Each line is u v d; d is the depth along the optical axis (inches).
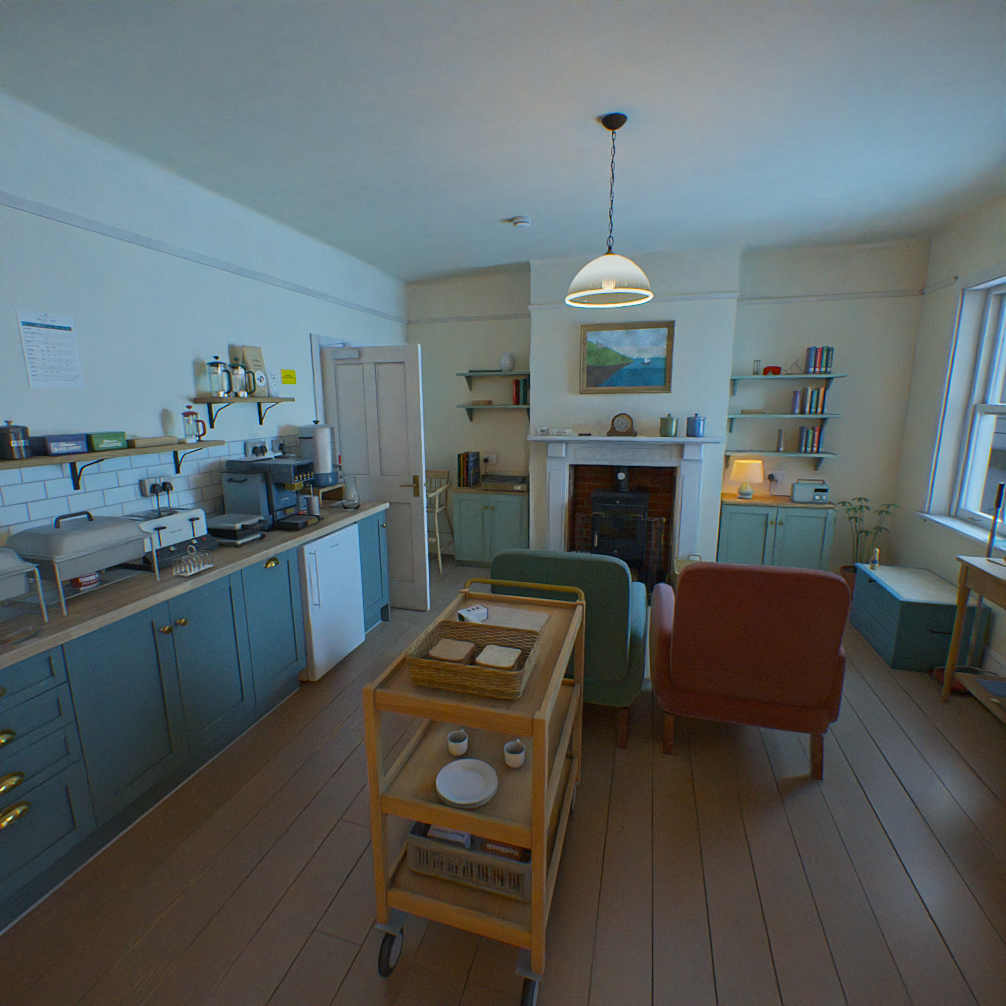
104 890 68.93
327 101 78.66
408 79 73.48
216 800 84.29
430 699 50.88
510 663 54.49
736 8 60.71
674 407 165.44
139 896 68.04
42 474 83.03
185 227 106.09
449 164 100.18
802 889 67.99
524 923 54.47
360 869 71.60
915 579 131.99
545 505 184.37
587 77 73.47
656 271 159.39
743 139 91.69
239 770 91.09
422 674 54.15
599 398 171.73
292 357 139.42
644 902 66.47
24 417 80.49
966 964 58.84
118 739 74.13
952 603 116.67
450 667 52.66
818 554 162.22
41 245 81.55
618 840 75.83
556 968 58.90
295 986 57.36
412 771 59.61
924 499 146.08
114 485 94.33
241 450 123.27
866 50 68.36
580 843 75.40
